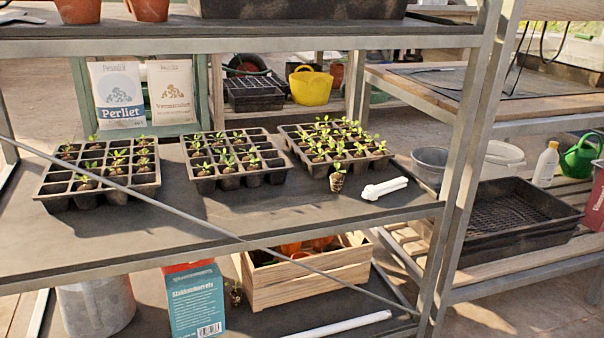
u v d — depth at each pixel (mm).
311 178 1147
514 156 1756
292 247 1439
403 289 1600
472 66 905
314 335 1157
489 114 966
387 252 1806
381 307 1291
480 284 1286
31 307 1438
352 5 965
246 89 2938
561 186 1901
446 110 1096
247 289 1287
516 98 1152
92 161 1073
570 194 1834
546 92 1225
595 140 2976
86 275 782
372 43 784
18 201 975
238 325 1203
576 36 1434
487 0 844
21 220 907
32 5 958
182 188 1065
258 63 3801
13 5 941
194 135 1262
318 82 2899
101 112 2488
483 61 893
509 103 1115
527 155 2860
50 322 1183
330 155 1180
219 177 1018
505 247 1324
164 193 1038
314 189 1091
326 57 3728
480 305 1541
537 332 1436
